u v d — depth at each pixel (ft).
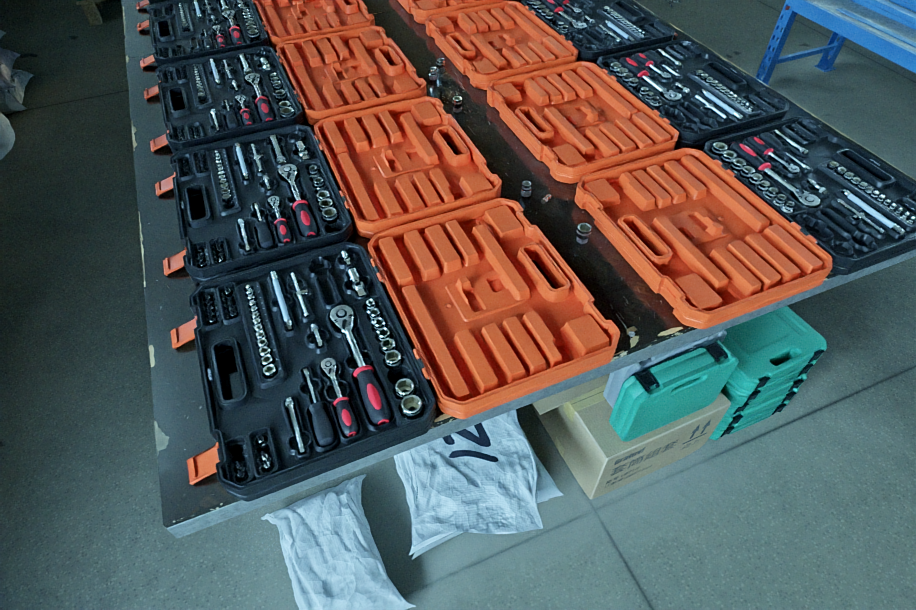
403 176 4.356
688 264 3.690
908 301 6.810
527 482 4.341
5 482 5.439
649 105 4.841
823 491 5.294
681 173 4.240
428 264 3.621
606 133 4.608
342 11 6.368
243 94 5.119
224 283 3.565
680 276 3.633
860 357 6.283
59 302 6.948
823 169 4.271
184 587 4.809
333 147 4.521
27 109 9.922
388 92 5.188
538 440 5.667
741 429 5.704
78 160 8.901
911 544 4.974
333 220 3.946
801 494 5.278
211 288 3.523
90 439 5.728
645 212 4.048
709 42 11.316
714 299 3.414
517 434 4.637
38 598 4.765
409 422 2.878
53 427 5.821
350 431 2.844
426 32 6.102
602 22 5.981
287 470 2.719
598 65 5.336
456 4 6.317
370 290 3.532
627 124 4.659
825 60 10.579
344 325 3.281
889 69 10.521
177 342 3.357
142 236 4.040
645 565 4.885
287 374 3.126
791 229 3.811
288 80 5.457
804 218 3.935
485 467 4.435
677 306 3.444
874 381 6.077
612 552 4.958
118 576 4.872
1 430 5.805
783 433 5.688
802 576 4.813
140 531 5.121
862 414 5.819
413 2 6.314
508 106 5.006
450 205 4.026
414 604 4.704
